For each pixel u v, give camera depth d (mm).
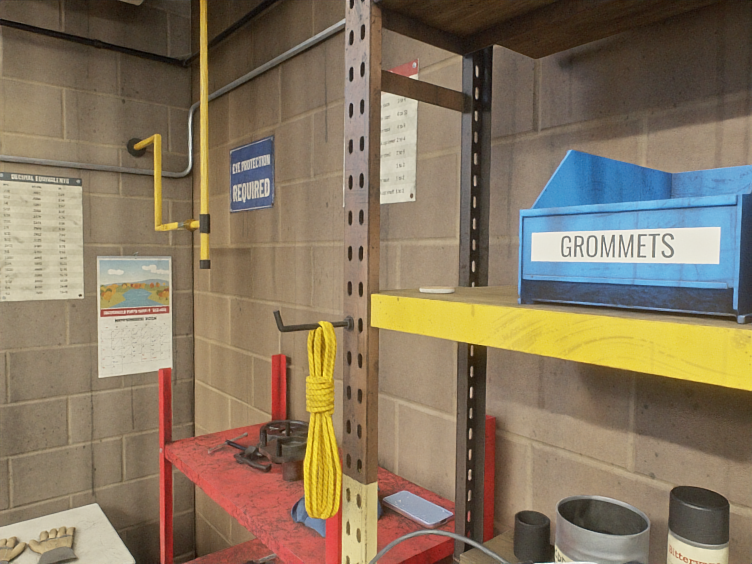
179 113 2420
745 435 804
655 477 906
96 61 2203
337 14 1574
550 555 949
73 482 2216
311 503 774
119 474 2326
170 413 1608
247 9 2011
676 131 868
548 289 582
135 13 2287
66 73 2138
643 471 921
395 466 1424
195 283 2469
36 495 2136
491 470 1135
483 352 981
